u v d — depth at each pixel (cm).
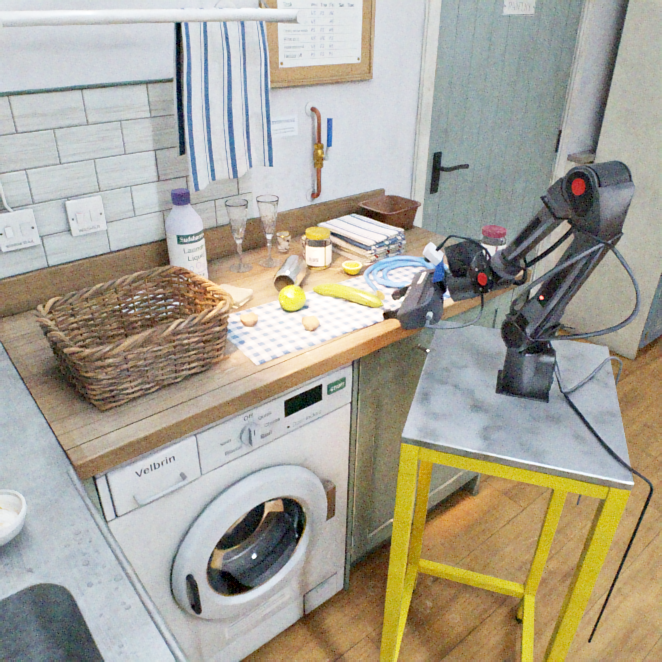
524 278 103.8
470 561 183.3
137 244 150.7
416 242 179.7
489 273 103.1
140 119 138.4
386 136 192.6
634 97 249.6
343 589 174.2
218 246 165.3
